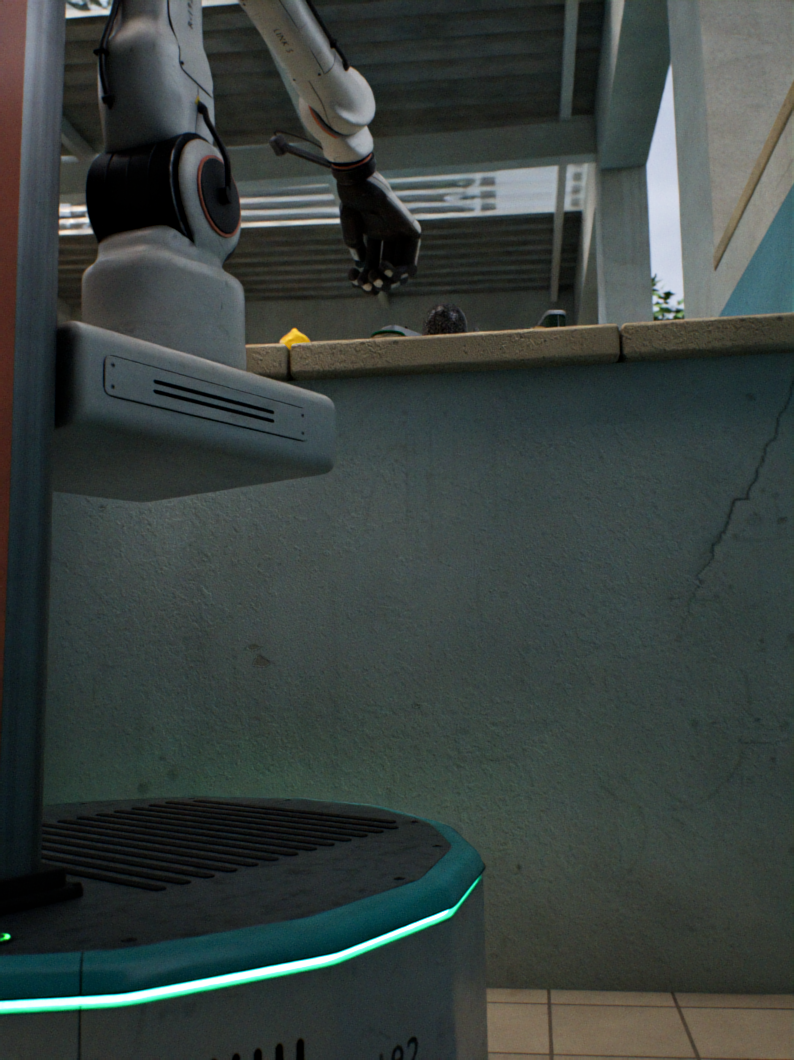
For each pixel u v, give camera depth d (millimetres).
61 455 831
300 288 7665
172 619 1350
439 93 4981
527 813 1258
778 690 1238
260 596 1338
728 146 2096
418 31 4483
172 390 782
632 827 1240
